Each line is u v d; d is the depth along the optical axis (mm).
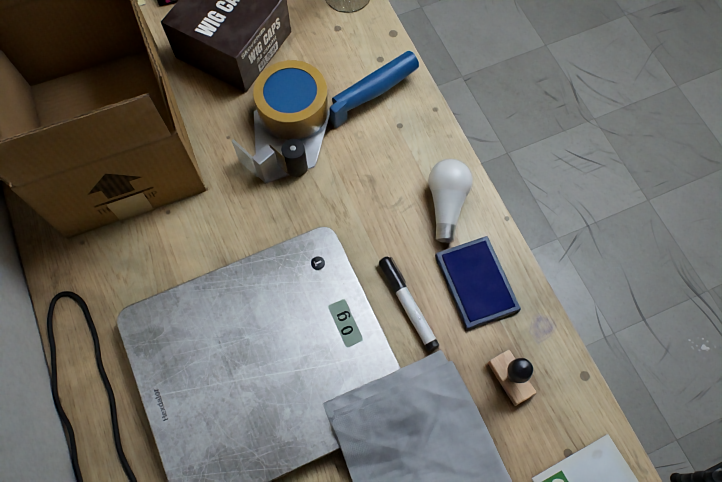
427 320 835
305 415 762
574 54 2081
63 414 787
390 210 892
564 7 2150
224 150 927
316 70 911
